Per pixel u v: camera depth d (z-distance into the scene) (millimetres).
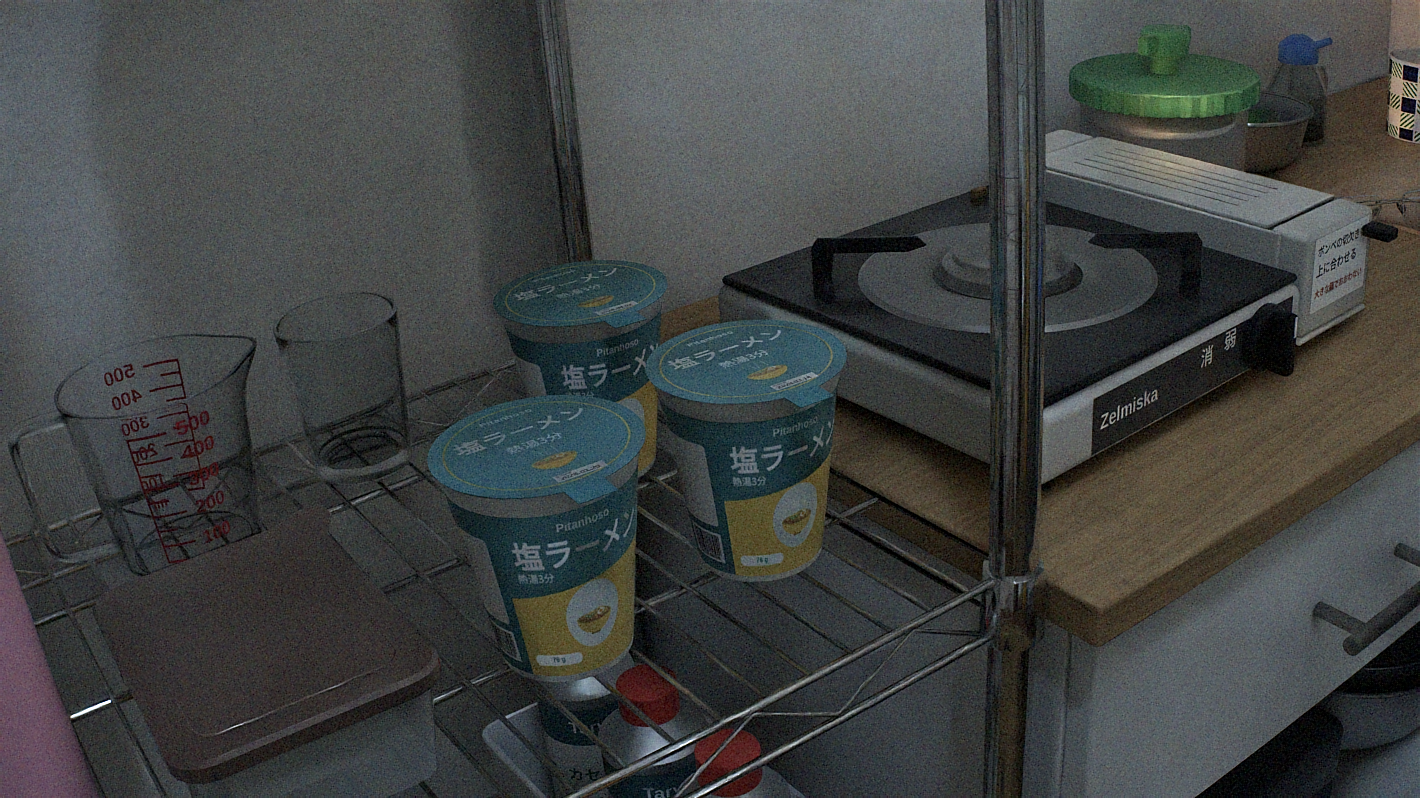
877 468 807
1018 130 581
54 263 781
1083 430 751
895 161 1135
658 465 1018
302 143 848
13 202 756
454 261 937
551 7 879
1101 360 765
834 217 1116
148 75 778
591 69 949
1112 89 1079
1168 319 806
